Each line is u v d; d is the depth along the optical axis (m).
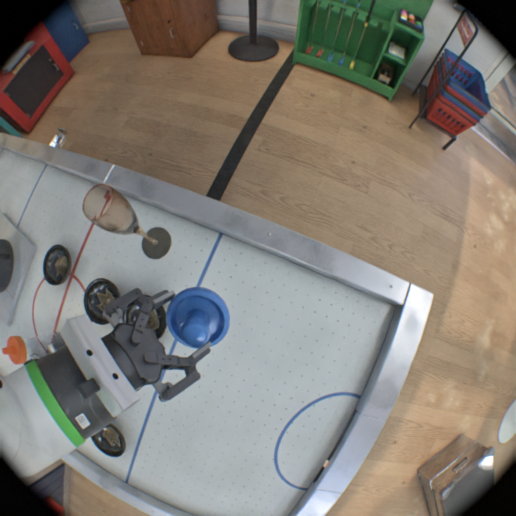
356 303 0.526
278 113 1.469
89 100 1.534
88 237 0.551
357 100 1.500
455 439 1.104
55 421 0.162
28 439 0.126
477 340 1.231
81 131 1.478
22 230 0.556
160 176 1.398
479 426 1.118
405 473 1.091
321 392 0.495
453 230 1.349
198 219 0.521
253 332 0.517
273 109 1.475
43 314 0.518
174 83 1.529
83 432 0.187
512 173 1.447
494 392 1.159
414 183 1.397
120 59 1.615
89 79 1.586
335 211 1.361
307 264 0.507
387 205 1.370
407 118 1.486
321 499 0.414
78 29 1.454
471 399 1.163
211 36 1.614
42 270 0.537
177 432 0.478
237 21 1.528
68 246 0.547
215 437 0.478
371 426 0.447
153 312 0.511
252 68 1.546
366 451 0.436
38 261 0.541
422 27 0.865
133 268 0.538
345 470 0.429
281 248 0.509
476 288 1.288
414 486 1.063
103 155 1.433
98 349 0.196
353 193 1.380
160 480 0.451
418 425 1.153
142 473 0.453
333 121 1.463
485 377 1.185
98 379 0.181
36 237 0.552
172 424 0.481
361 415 0.453
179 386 0.297
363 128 1.458
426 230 1.347
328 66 1.448
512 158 1.472
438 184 1.400
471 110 0.998
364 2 0.997
